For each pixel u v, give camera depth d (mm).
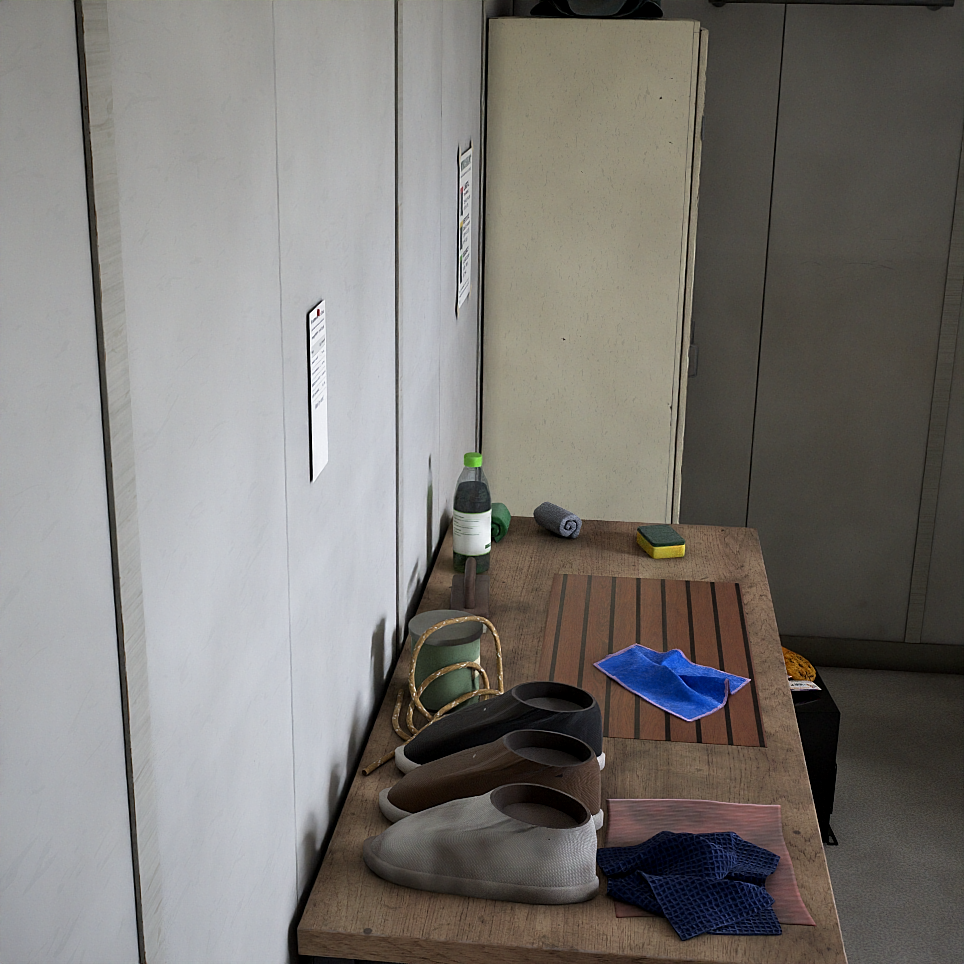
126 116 989
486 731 1894
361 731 2040
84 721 965
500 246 3296
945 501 4103
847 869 3283
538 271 3304
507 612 2464
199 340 1182
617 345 3337
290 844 1615
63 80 878
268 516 1442
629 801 1885
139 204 1023
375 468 2051
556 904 1667
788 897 1686
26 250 836
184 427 1153
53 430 889
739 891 1641
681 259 3260
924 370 3995
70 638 933
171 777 1163
